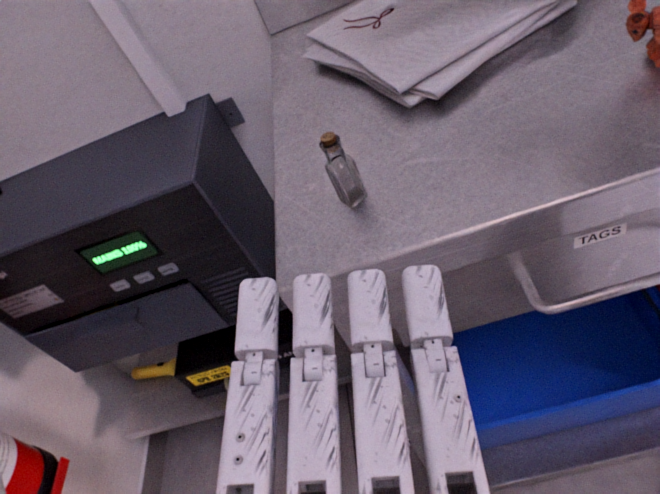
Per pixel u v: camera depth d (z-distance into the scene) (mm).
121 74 736
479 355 1019
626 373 893
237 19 695
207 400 1069
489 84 441
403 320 458
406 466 132
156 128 754
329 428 141
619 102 369
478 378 988
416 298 167
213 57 732
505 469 865
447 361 153
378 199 393
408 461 134
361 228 378
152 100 771
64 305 763
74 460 1067
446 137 414
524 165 361
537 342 993
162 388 1136
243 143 846
